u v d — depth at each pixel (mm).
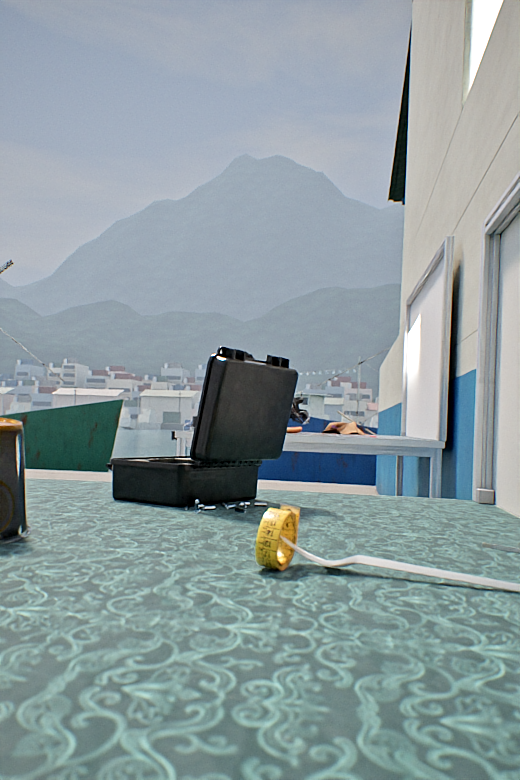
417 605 528
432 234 4308
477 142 2837
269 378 1100
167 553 692
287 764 274
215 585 564
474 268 2790
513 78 2216
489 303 1329
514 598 563
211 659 390
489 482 1318
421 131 5331
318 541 797
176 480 1052
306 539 807
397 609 514
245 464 1150
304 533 851
